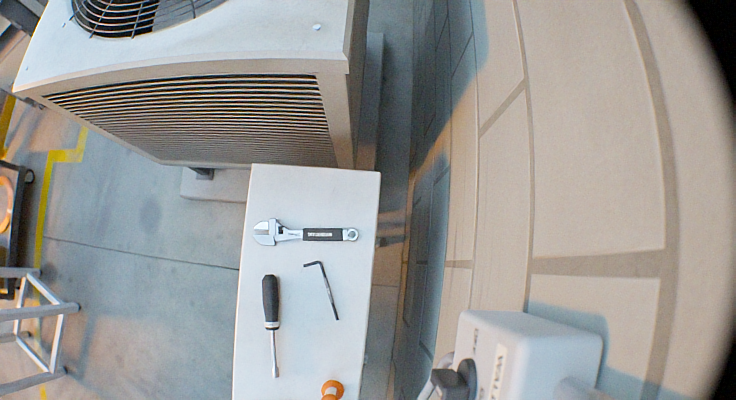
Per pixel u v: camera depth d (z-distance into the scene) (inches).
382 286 59.86
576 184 9.87
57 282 63.60
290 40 18.04
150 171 64.40
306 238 27.56
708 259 4.05
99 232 63.93
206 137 34.39
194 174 60.62
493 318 10.53
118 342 61.44
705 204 4.23
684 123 4.76
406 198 61.08
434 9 39.47
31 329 63.03
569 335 7.46
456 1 27.18
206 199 60.97
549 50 11.33
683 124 4.79
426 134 43.62
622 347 6.55
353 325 27.18
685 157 4.83
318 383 26.85
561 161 10.93
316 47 17.90
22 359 62.48
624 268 7.09
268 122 30.08
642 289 6.20
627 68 6.69
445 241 29.33
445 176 31.31
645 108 6.16
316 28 17.91
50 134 67.59
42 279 63.97
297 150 37.02
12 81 52.48
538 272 12.30
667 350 4.89
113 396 60.36
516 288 14.15
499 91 17.59
